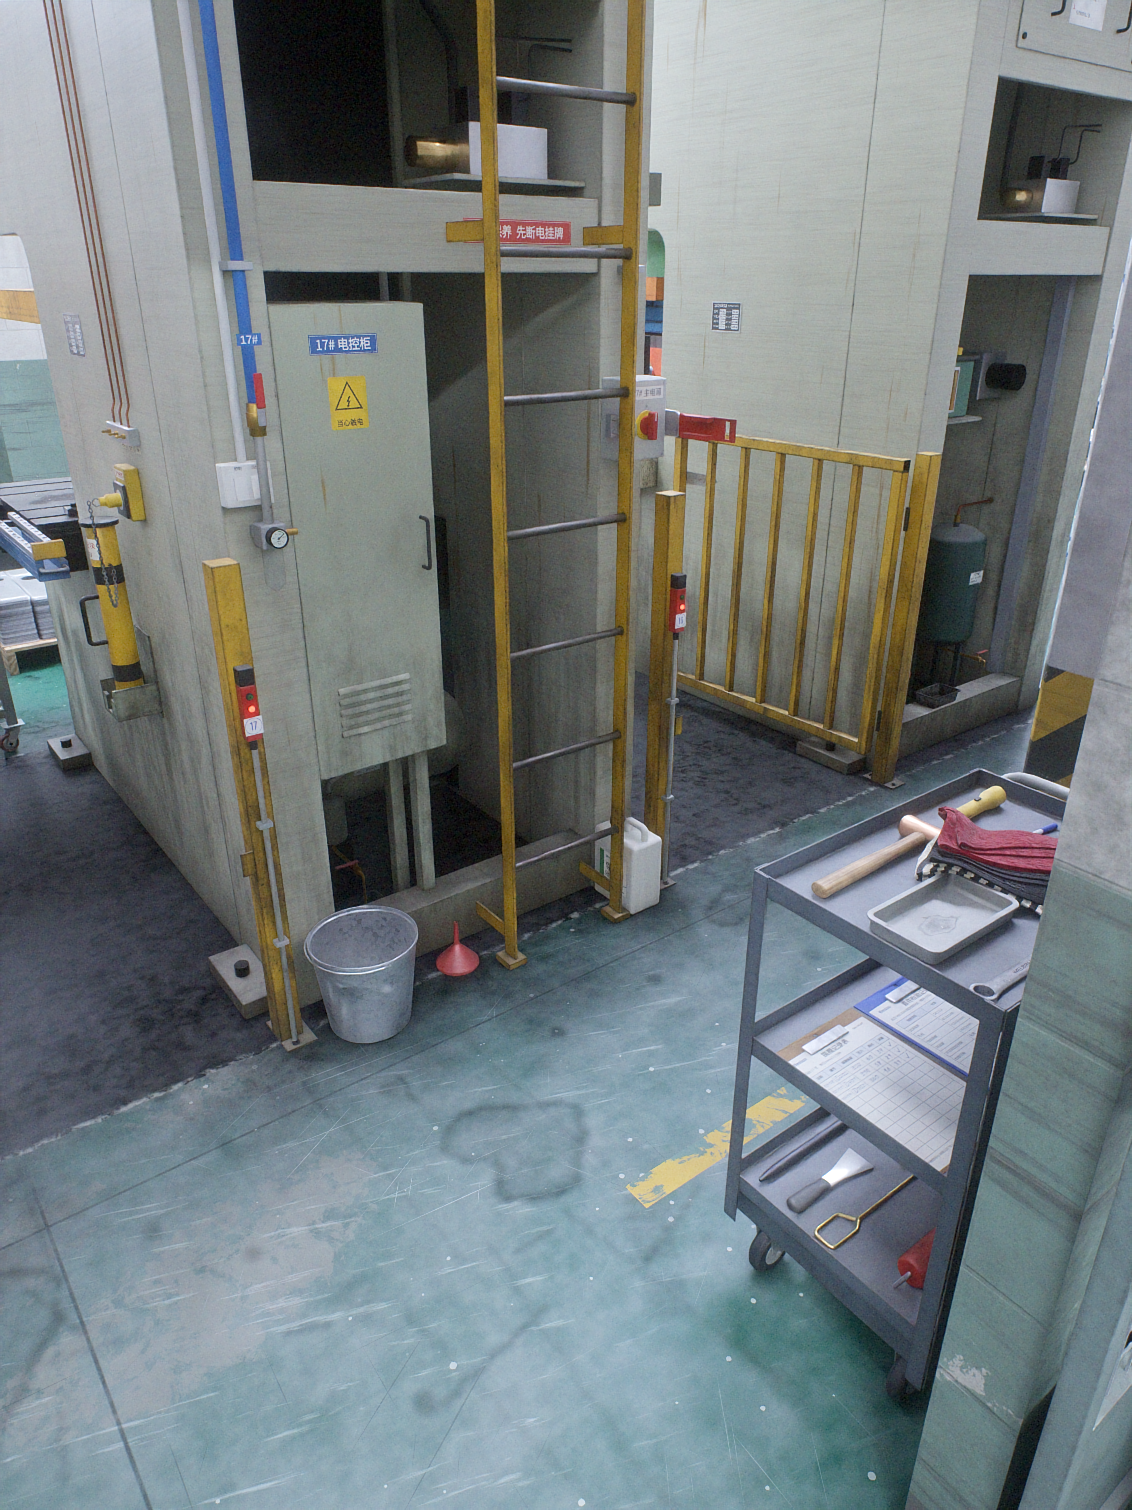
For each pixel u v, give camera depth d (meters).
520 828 3.545
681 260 4.154
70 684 4.045
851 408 3.694
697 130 3.924
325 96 2.910
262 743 2.285
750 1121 2.364
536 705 3.263
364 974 2.480
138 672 2.939
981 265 3.417
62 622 3.853
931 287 3.336
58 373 2.957
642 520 4.742
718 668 4.590
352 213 2.131
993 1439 1.366
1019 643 4.502
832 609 3.994
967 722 4.378
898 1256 1.784
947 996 1.404
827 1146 2.009
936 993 1.418
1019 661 4.524
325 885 2.644
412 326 2.299
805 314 3.748
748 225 3.848
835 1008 1.889
